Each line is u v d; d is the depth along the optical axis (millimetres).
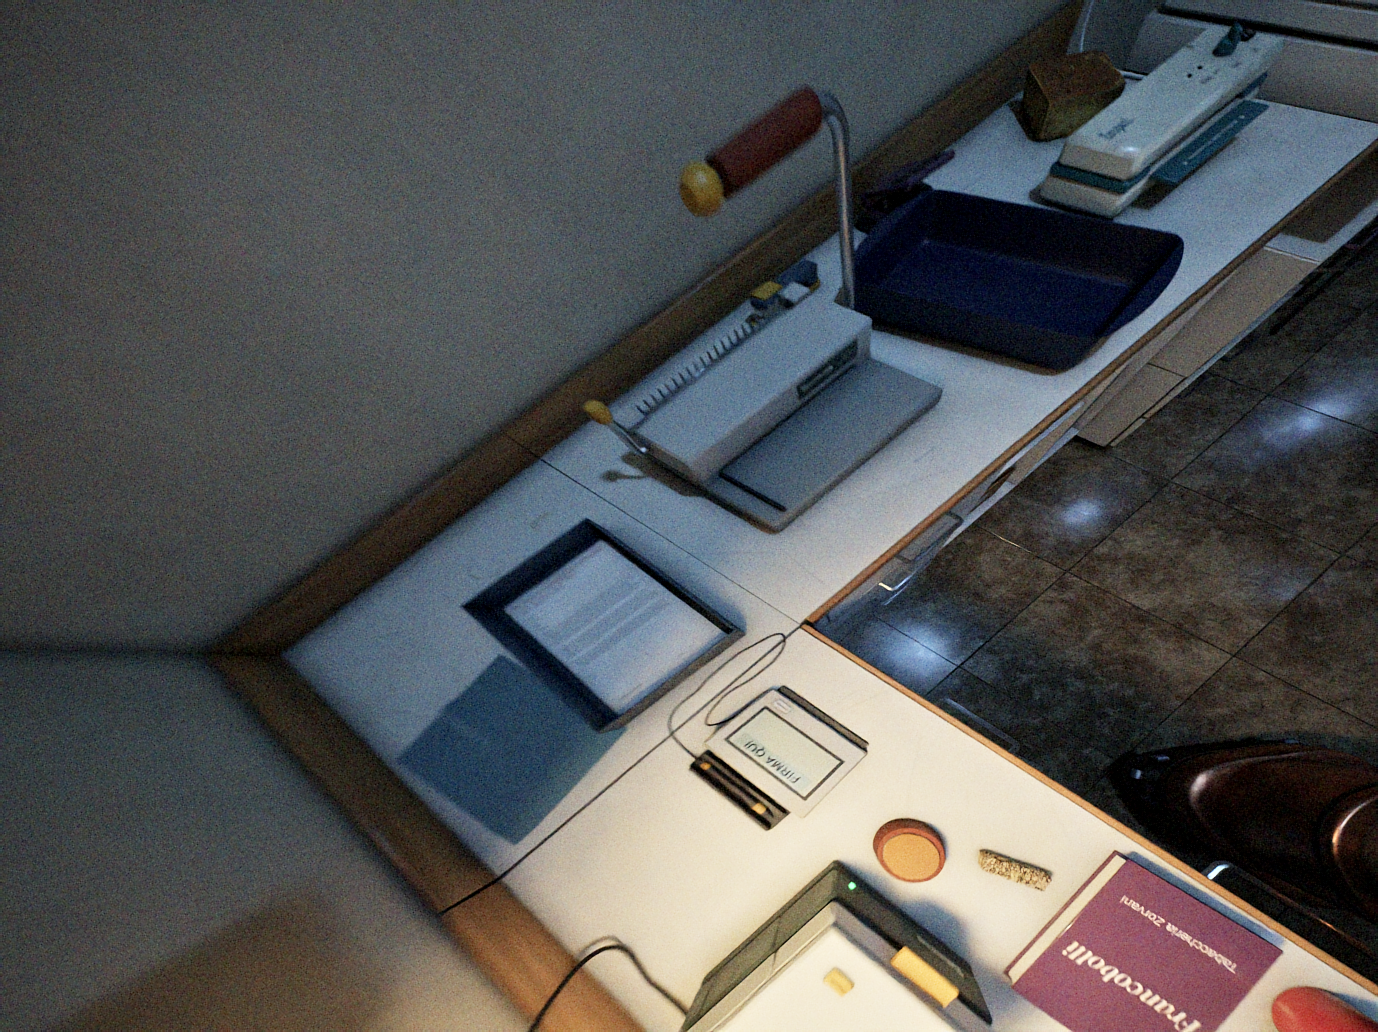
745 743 466
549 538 615
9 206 269
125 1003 280
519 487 645
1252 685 1239
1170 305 585
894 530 552
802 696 513
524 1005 404
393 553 614
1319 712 1202
